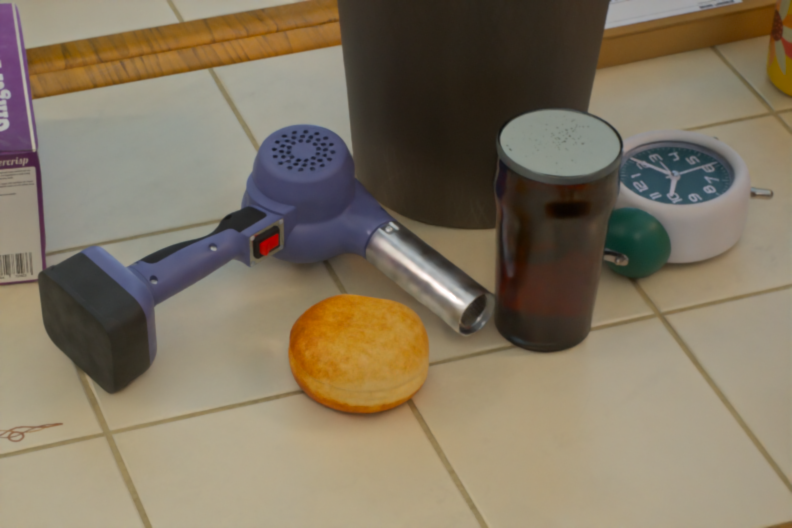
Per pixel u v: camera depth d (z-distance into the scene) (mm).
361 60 1641
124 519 1466
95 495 1484
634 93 1852
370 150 1700
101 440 1525
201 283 1657
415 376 1533
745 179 1662
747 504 1477
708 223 1642
